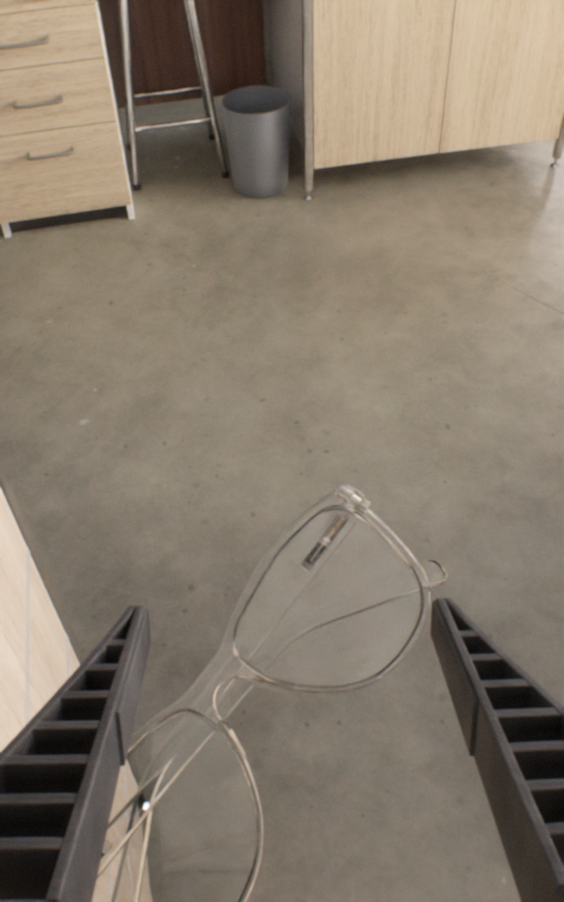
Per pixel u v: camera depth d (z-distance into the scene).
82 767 0.151
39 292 2.267
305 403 1.910
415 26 2.238
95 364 2.037
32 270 2.346
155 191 2.642
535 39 2.334
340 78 2.303
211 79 2.859
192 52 2.778
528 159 2.711
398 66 2.311
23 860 0.131
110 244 2.427
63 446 1.840
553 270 2.254
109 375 2.006
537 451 1.778
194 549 1.625
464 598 1.523
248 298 2.209
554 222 2.429
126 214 2.535
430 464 1.762
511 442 1.800
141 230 2.475
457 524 1.646
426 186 2.603
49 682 0.724
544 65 2.398
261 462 1.784
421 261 2.305
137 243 2.425
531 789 0.141
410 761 1.311
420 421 1.855
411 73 2.334
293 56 2.486
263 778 1.300
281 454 1.799
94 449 1.830
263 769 1.310
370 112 2.396
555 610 1.497
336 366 1.999
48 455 1.822
